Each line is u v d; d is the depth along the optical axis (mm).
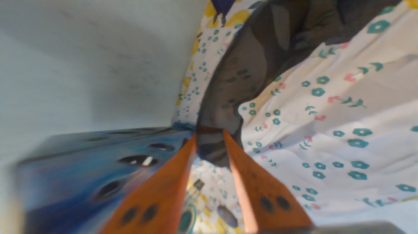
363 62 63
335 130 74
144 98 194
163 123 285
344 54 67
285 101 91
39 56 93
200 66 148
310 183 88
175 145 113
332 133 76
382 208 563
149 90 190
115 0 102
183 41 176
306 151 87
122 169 67
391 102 59
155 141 97
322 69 74
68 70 109
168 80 205
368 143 66
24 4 75
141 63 153
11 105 99
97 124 165
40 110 113
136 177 70
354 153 70
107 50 120
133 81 161
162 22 139
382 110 61
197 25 175
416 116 55
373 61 60
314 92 78
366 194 70
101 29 107
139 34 130
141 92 182
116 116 178
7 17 74
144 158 158
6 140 110
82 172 54
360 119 67
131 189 65
